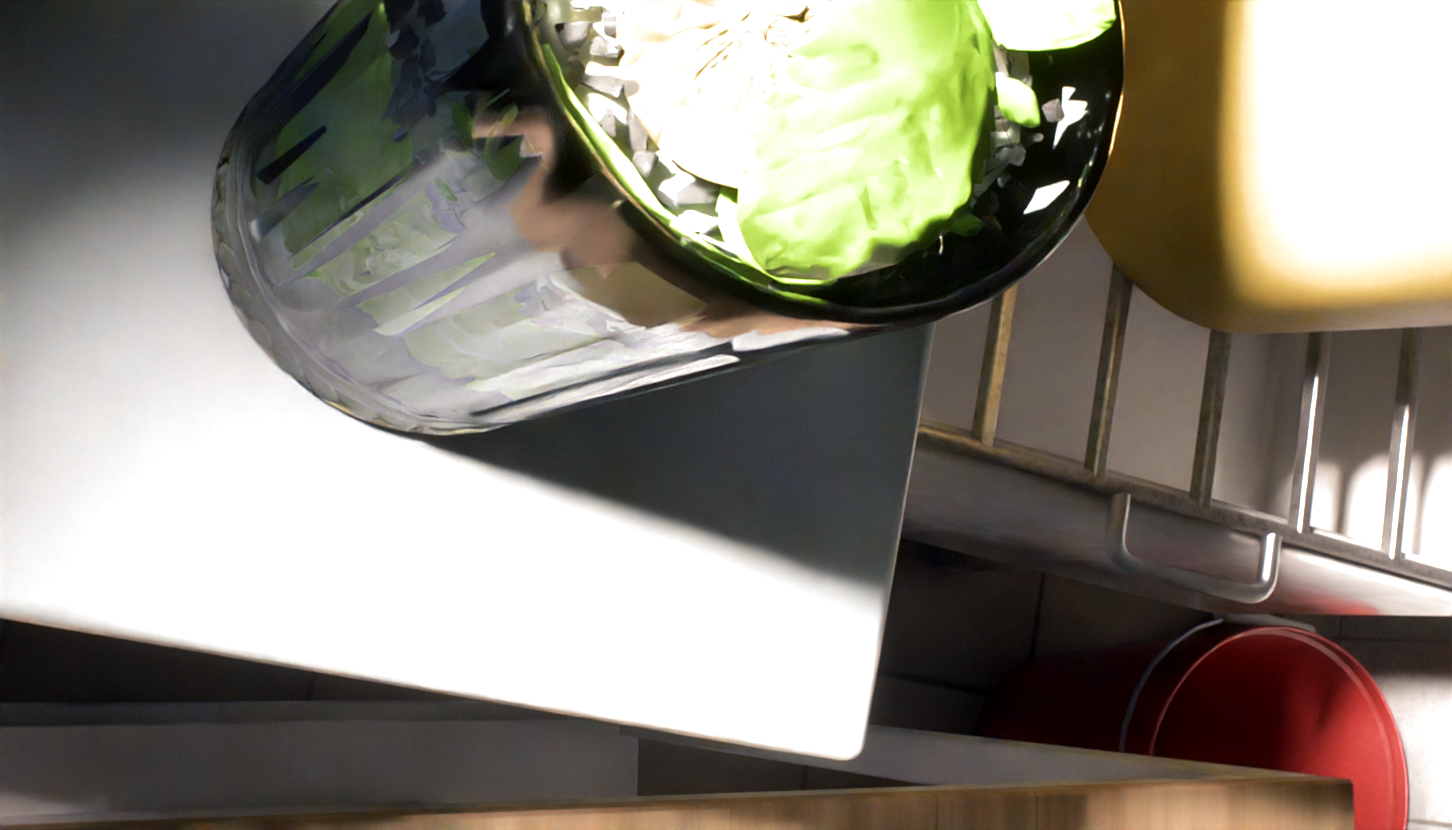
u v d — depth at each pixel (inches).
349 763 41.38
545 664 12.28
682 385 13.05
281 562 11.50
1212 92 28.94
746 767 52.86
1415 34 24.80
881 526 13.73
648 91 7.13
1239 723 56.89
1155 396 45.72
